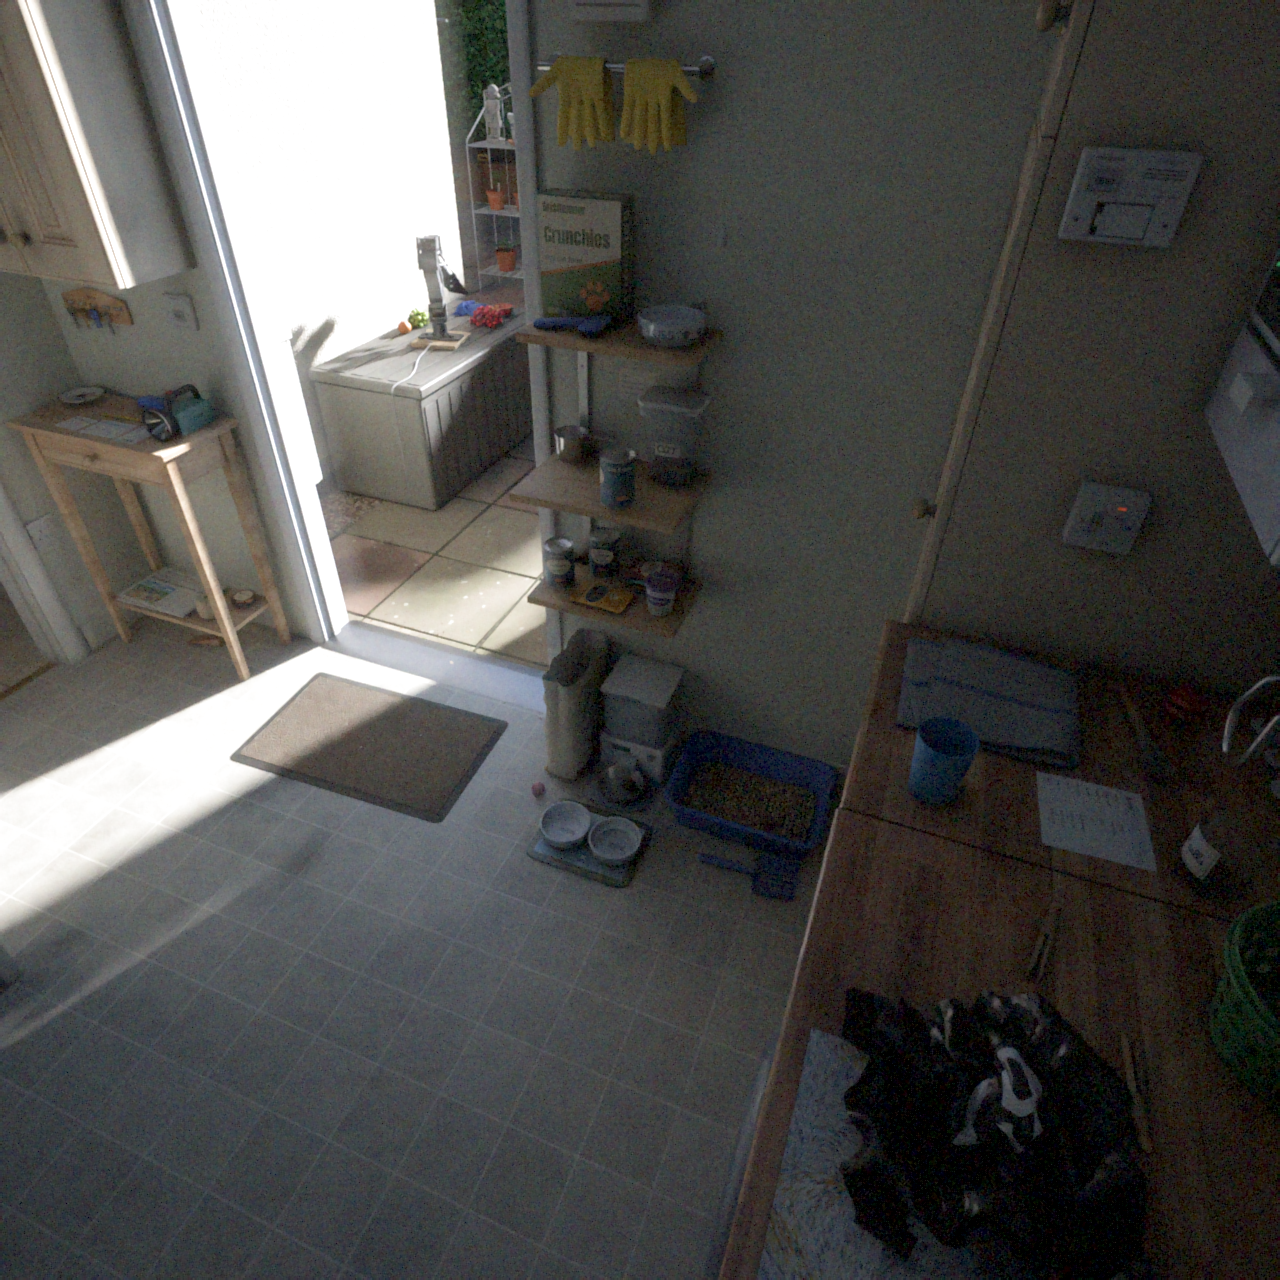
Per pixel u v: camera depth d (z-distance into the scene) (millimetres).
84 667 2656
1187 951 894
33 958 1840
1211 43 851
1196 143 900
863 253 1489
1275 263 905
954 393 1568
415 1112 1592
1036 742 1119
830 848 999
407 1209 1463
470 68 9460
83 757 2336
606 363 1803
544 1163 1525
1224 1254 673
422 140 3682
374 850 2090
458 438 3522
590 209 1529
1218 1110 763
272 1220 1447
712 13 1369
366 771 2299
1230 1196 707
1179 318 996
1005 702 1193
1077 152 942
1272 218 912
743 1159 933
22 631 2805
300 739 2397
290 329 3212
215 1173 1505
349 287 3465
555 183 1624
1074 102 918
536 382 1882
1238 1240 681
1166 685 1254
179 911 1941
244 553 2665
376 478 3514
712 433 1803
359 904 1963
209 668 2660
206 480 2529
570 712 2119
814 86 1374
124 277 1899
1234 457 890
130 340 2309
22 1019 1729
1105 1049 807
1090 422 1098
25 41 1615
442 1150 1540
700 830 2144
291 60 2922
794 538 1876
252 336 2178
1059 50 971
